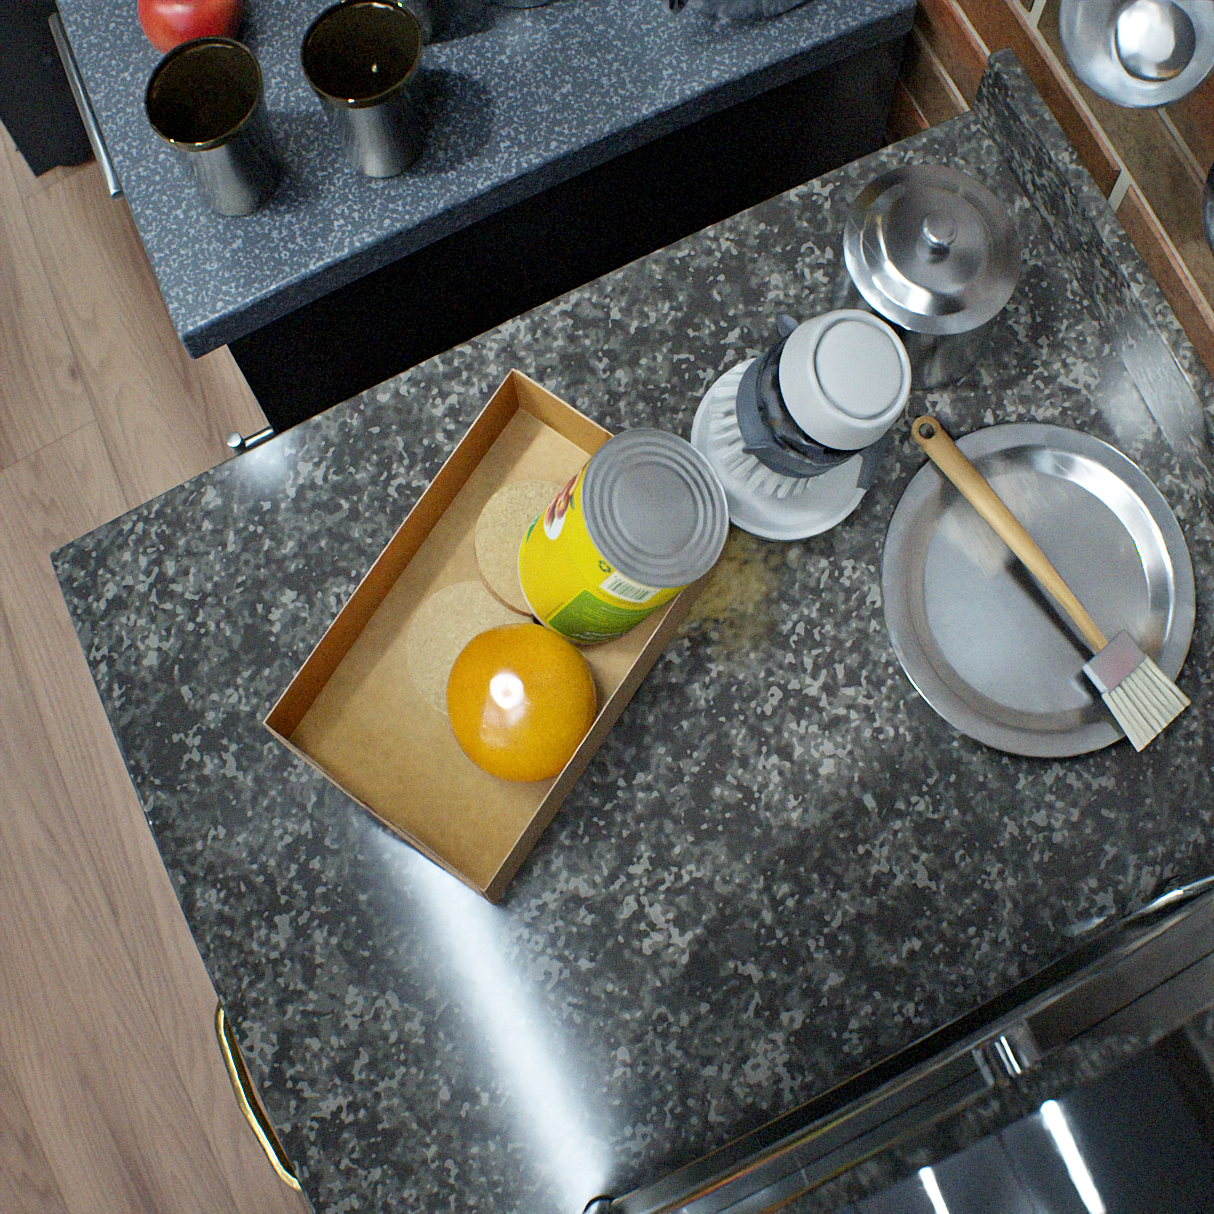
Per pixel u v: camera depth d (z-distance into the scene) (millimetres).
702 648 887
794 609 892
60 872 1709
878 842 860
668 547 789
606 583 792
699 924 850
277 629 890
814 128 1108
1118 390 924
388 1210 812
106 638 889
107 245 1897
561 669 804
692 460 807
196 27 948
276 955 846
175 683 883
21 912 1698
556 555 816
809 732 875
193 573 899
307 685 848
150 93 989
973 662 881
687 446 808
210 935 849
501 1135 823
